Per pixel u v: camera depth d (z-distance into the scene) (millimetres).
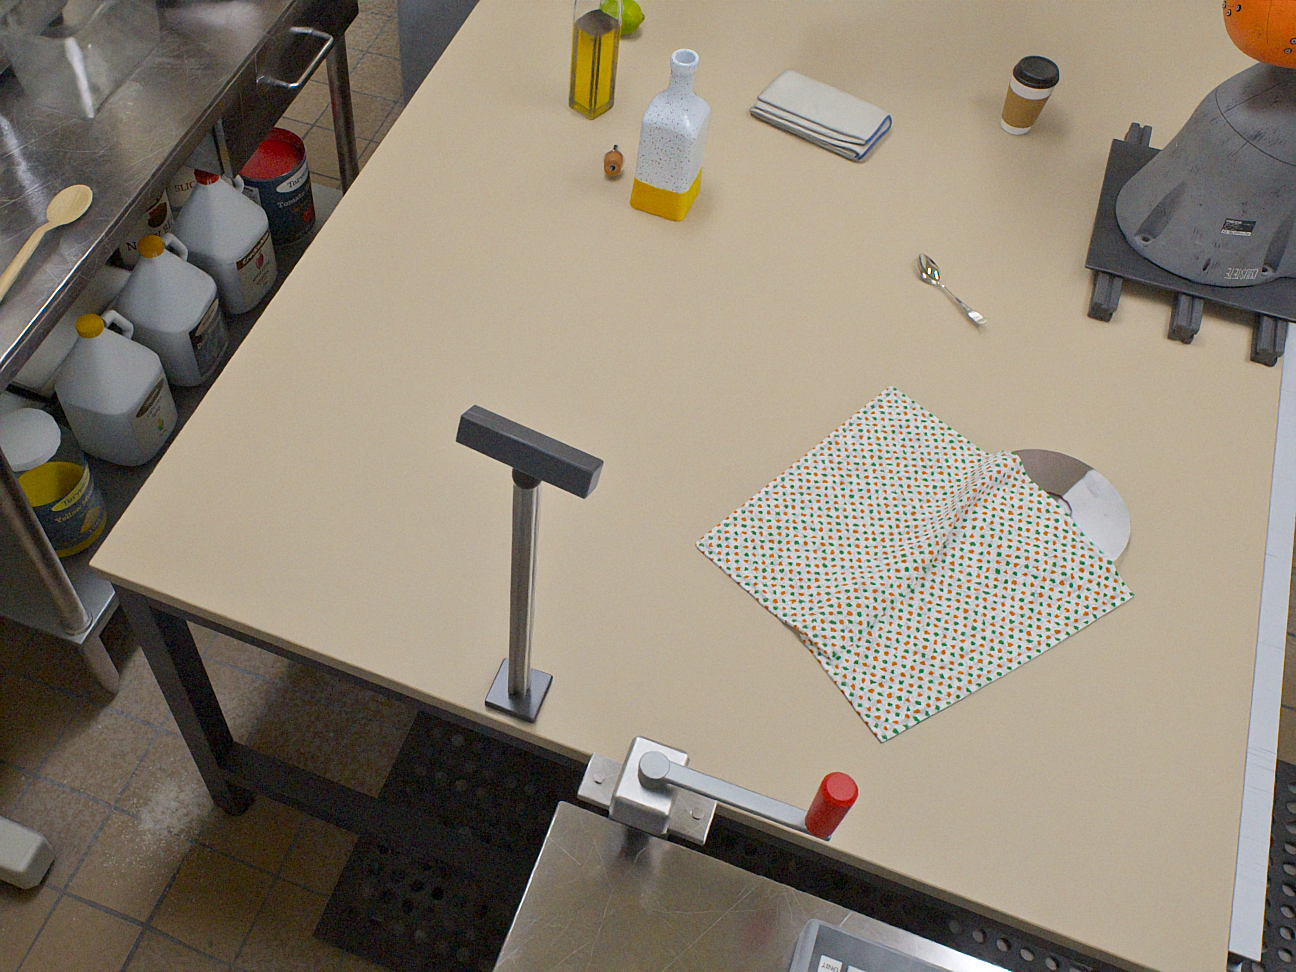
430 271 1807
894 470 1597
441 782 2228
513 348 1725
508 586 1515
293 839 2174
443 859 1921
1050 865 1319
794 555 1529
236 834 2181
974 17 2119
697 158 1798
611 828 1241
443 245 1836
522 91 2027
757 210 1868
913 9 2133
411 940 2066
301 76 2066
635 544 1546
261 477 1610
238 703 2318
